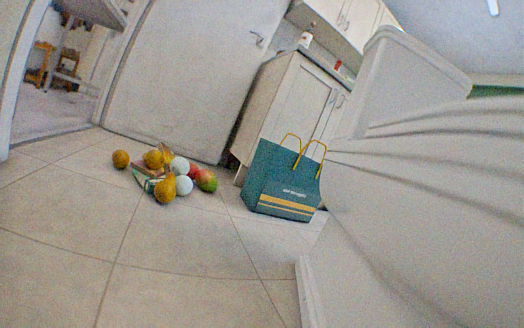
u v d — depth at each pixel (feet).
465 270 0.340
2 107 0.843
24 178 1.020
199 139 4.273
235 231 2.058
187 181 2.260
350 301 0.894
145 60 3.354
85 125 3.041
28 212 0.817
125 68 3.237
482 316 0.270
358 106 1.582
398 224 0.628
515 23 2.711
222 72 4.049
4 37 0.657
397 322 0.594
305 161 2.917
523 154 0.258
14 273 0.486
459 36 4.612
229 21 3.754
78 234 0.957
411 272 0.517
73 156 1.793
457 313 0.340
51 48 3.624
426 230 0.494
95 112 3.333
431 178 0.517
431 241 0.465
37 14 0.823
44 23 3.485
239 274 1.398
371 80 1.522
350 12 4.308
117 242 1.104
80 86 6.761
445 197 0.462
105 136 3.026
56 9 3.493
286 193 2.949
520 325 0.181
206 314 0.924
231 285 1.245
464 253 0.355
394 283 0.633
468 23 3.925
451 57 5.729
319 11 3.989
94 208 1.271
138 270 0.991
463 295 0.329
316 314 1.070
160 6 3.116
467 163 0.403
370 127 1.161
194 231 1.712
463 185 0.400
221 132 4.428
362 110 1.547
